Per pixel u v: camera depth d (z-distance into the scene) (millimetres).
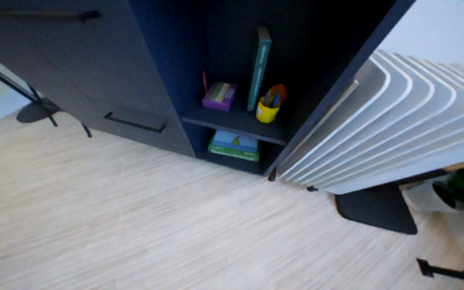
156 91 310
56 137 789
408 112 202
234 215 590
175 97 340
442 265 488
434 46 321
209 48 446
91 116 561
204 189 653
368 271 479
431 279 461
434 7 269
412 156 281
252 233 550
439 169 401
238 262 489
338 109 286
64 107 564
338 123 276
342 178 446
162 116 398
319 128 351
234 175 705
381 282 458
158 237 522
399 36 330
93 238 501
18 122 850
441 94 184
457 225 553
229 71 501
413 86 200
